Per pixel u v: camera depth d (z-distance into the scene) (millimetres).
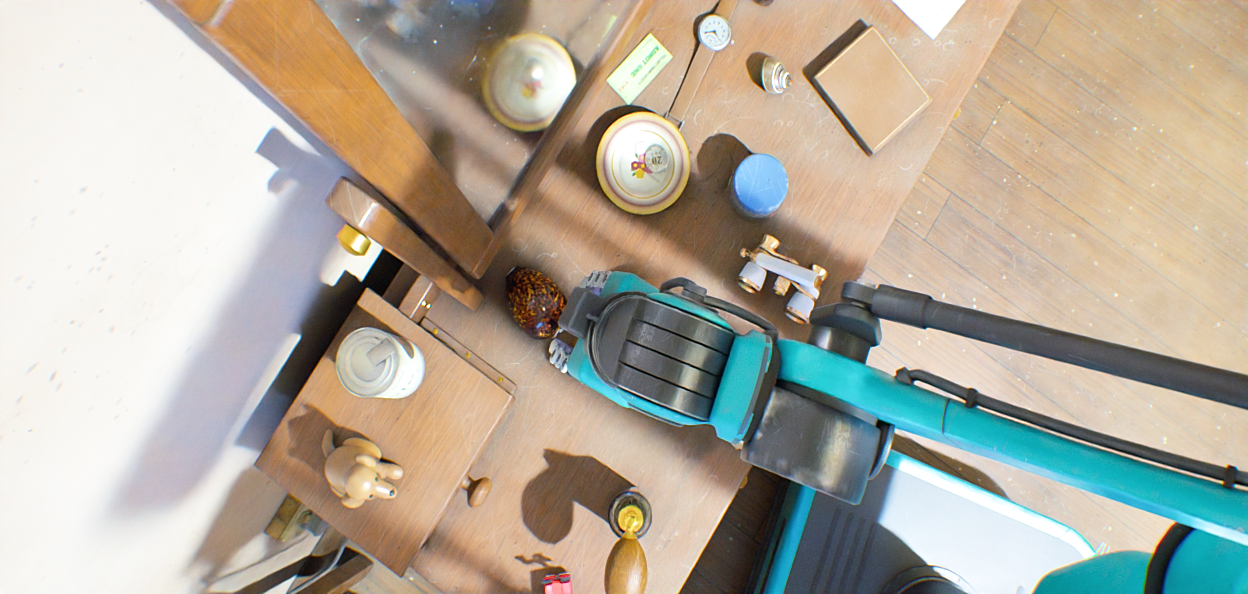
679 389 561
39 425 611
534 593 1020
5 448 590
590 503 1031
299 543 1504
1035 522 1557
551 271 1057
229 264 734
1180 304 1844
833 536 1548
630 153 1067
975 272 1845
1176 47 1900
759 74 1085
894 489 1559
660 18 1090
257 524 1217
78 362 612
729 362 576
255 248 761
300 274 880
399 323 944
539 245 1060
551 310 1012
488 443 1036
